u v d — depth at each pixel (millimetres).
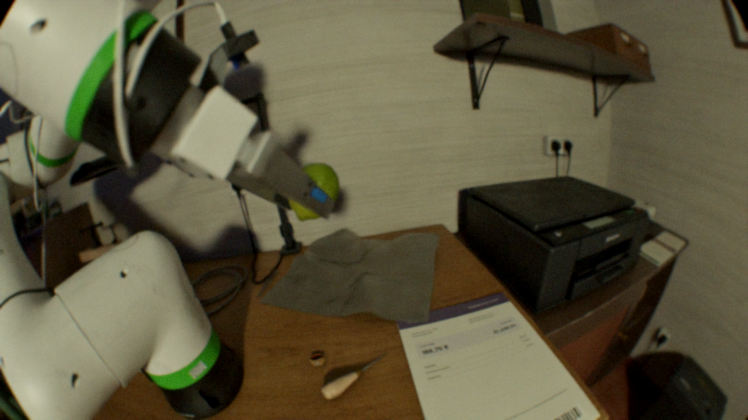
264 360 355
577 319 366
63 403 55
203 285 585
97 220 636
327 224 773
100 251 502
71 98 57
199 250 748
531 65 651
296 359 357
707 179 308
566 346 417
